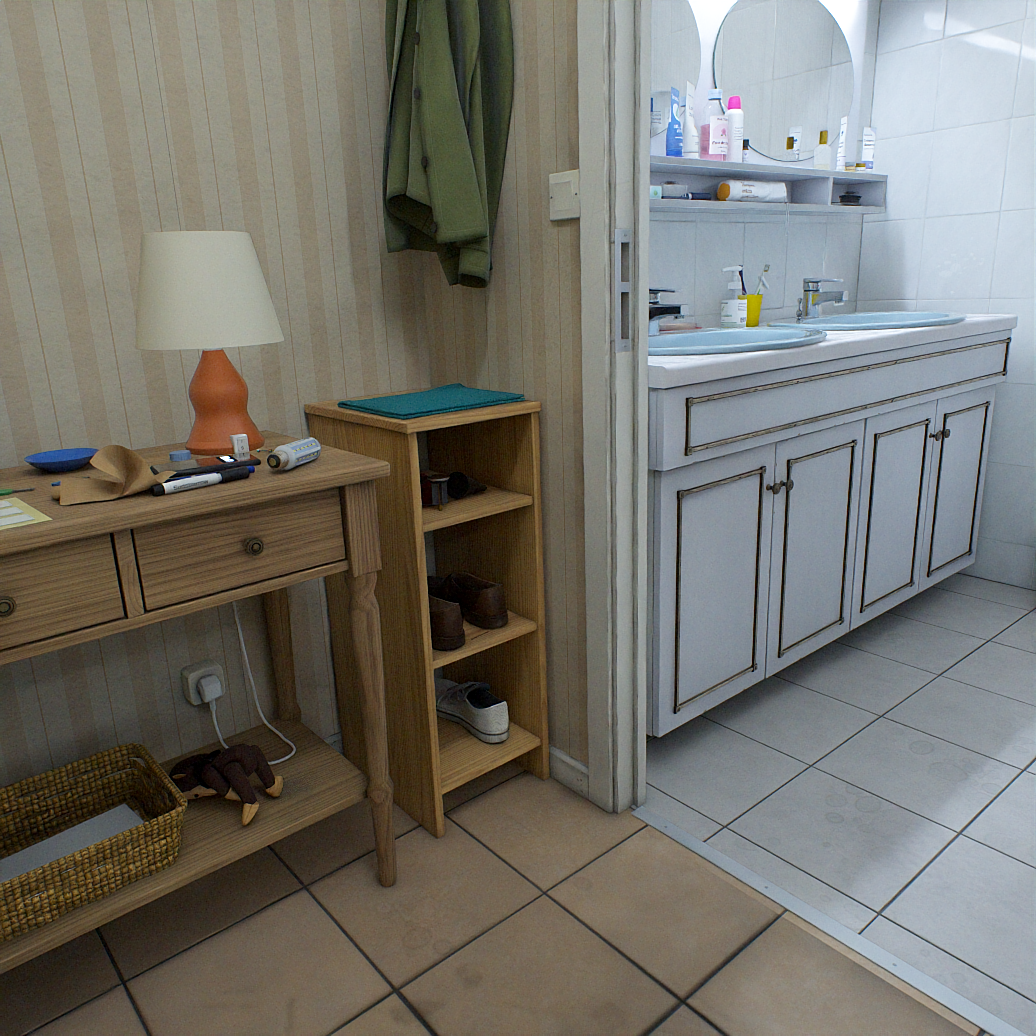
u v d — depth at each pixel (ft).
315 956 4.342
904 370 6.825
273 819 4.455
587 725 5.424
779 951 4.263
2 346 4.275
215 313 4.156
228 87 4.746
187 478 3.706
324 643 5.827
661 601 5.387
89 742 4.921
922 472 7.491
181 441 4.936
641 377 4.683
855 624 7.226
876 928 4.390
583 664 5.328
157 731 5.172
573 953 4.294
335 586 5.586
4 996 4.195
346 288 5.436
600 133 4.293
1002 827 5.134
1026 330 8.312
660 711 5.604
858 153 9.011
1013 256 8.270
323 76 5.085
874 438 6.811
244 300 4.246
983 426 8.196
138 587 3.568
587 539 5.000
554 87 4.519
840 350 6.074
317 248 5.258
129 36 4.389
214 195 4.802
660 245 7.284
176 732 5.252
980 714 6.405
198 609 3.757
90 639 3.483
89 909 3.871
